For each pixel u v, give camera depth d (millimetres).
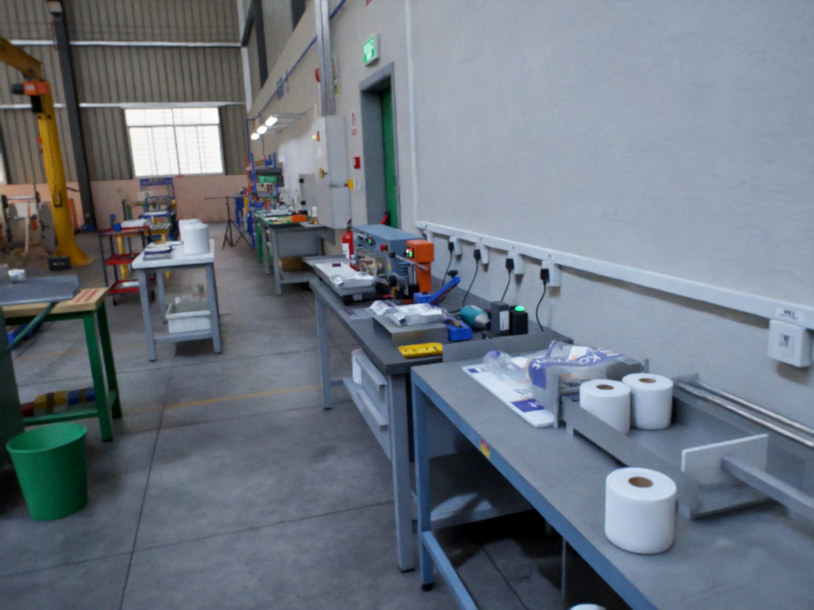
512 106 2576
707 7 1541
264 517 2710
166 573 2356
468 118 3023
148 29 18531
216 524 2672
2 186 18079
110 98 18615
